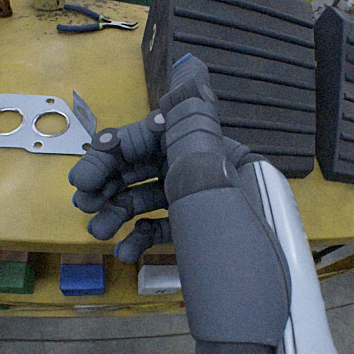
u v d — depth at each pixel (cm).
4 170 23.2
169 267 55.6
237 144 14.1
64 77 32.1
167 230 20.2
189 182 10.0
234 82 27.6
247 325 7.7
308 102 30.9
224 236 8.9
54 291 54.3
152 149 16.2
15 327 86.7
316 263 88.0
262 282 8.1
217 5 26.5
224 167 10.2
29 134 25.8
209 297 8.3
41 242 20.9
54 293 54.0
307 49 30.5
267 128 28.8
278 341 7.7
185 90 12.7
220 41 26.3
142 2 150.4
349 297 130.4
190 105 12.1
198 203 9.5
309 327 7.9
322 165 34.8
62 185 24.0
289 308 8.2
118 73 35.2
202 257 8.8
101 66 35.2
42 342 86.7
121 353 92.1
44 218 21.9
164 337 99.5
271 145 29.5
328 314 121.9
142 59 38.5
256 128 28.6
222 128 27.4
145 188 19.8
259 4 28.1
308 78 30.7
